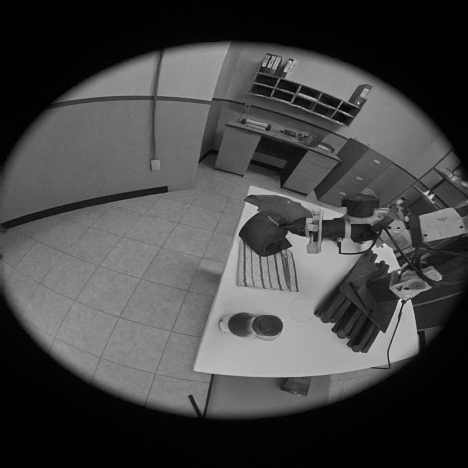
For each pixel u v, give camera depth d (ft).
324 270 1.421
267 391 1.115
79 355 1.696
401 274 0.947
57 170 2.581
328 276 1.383
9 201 2.240
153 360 2.070
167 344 2.340
